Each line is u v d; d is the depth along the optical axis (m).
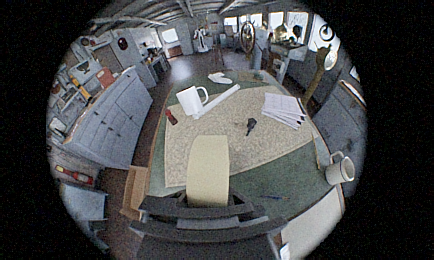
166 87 2.456
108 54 1.455
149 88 2.719
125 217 0.757
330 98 0.651
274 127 0.314
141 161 1.263
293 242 0.090
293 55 0.785
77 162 0.717
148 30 2.748
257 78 0.505
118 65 1.860
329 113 0.718
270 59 1.834
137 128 1.490
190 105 0.347
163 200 0.060
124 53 1.587
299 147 0.253
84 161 0.837
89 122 0.608
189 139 0.344
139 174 1.139
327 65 0.527
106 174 1.176
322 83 0.997
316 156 0.211
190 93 0.328
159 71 3.077
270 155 0.262
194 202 0.076
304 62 1.259
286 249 0.081
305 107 1.318
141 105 1.628
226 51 4.140
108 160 0.816
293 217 0.139
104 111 0.825
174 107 0.464
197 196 0.075
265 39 1.322
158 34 3.677
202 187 0.076
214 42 4.543
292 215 0.145
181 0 1.036
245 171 0.255
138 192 0.984
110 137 0.903
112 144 0.927
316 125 1.009
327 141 0.790
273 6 1.003
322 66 0.595
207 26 3.627
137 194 0.967
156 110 1.904
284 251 0.078
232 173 0.256
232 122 0.357
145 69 2.164
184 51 4.565
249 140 0.305
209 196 0.074
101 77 0.790
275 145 0.276
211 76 0.559
